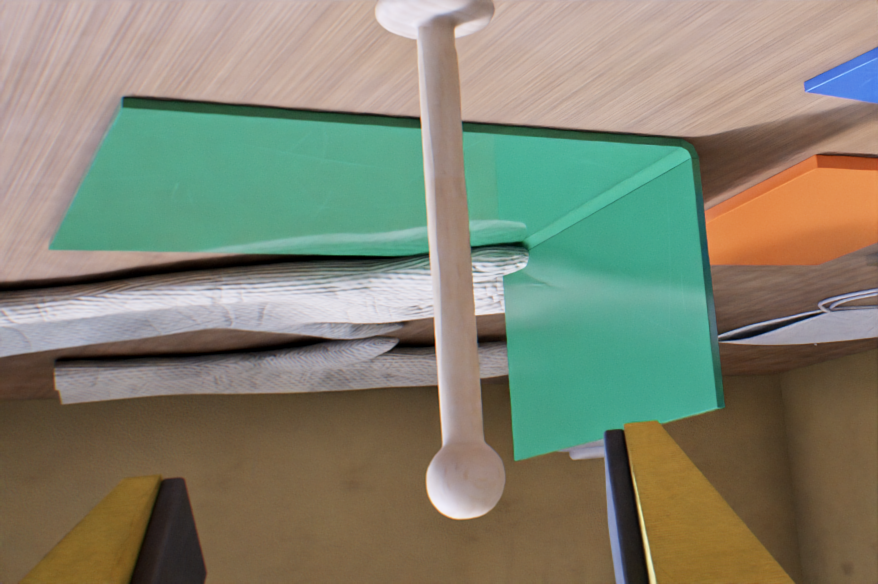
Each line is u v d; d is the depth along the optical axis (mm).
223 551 854
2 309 497
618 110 375
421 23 229
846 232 550
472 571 943
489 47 318
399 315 569
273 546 872
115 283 500
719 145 421
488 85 344
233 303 555
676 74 351
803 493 1106
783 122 404
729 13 313
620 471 122
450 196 221
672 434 1066
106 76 309
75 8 272
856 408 1057
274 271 497
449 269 218
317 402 913
